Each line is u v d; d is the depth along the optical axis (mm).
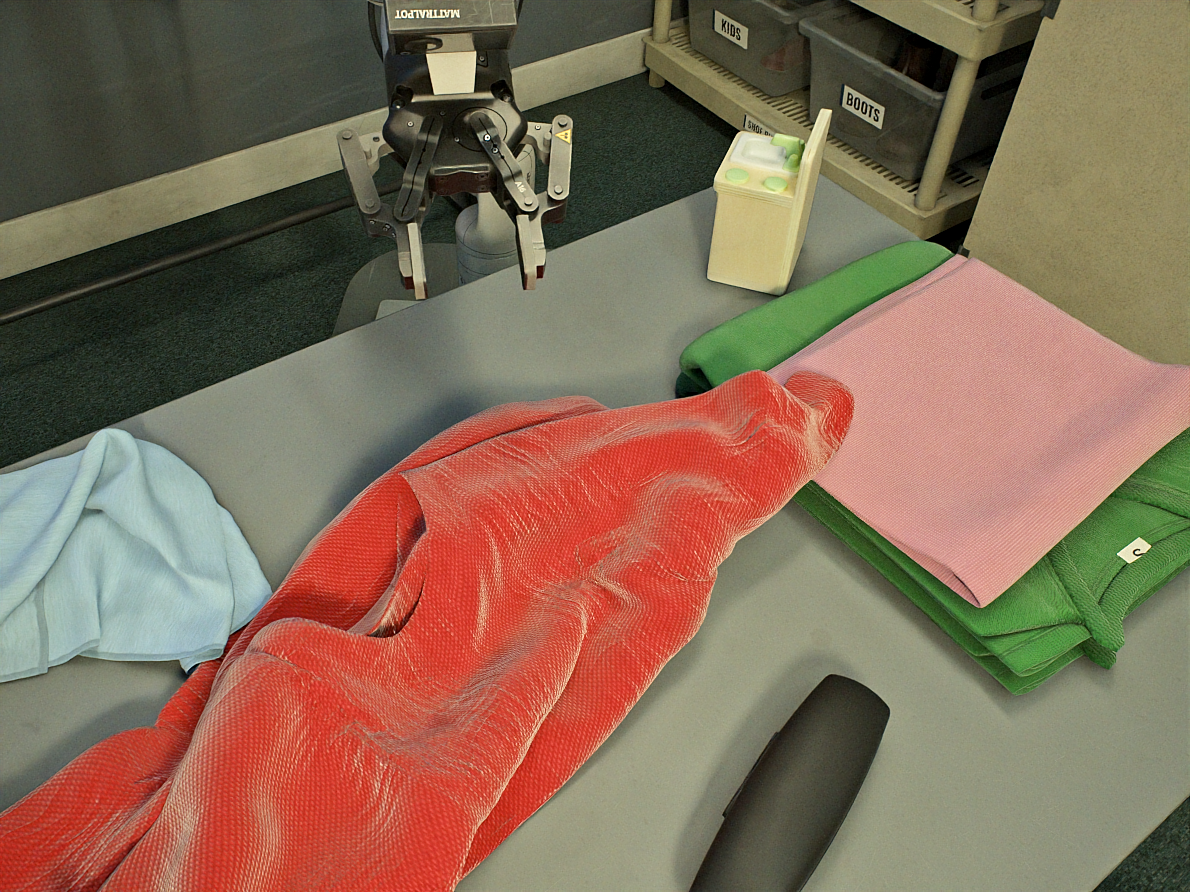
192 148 2081
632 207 2252
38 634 612
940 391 726
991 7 1785
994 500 649
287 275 2044
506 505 613
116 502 638
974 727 600
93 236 2057
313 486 704
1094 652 626
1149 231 1567
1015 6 1850
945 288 804
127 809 515
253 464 716
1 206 1928
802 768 536
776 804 522
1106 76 1523
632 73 2651
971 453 686
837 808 527
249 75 2060
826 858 544
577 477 636
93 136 1951
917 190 2134
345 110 2236
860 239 927
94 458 656
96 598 614
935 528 631
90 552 633
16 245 1976
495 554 604
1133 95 1502
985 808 566
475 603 591
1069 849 552
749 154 854
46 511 659
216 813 468
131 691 594
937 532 628
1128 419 695
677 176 2344
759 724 595
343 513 637
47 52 1816
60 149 1929
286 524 681
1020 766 584
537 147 613
